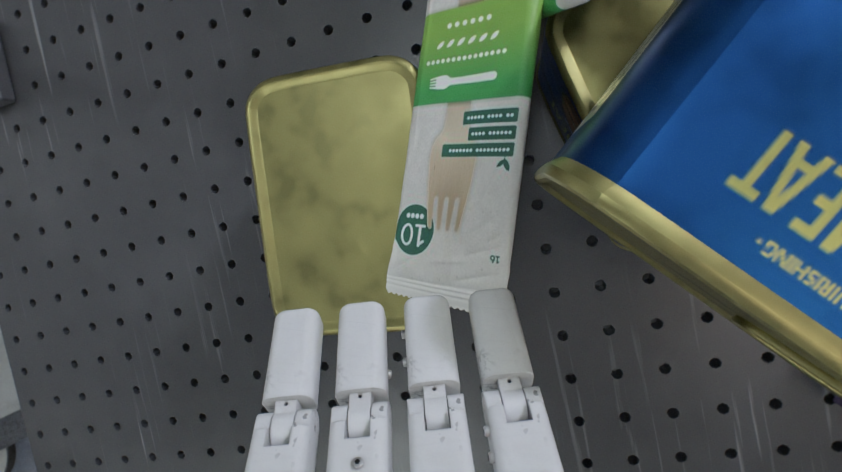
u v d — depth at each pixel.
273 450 0.116
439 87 0.183
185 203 0.325
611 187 0.095
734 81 0.089
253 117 0.214
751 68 0.089
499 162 0.164
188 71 0.317
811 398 0.250
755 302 0.090
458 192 0.174
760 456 0.258
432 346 0.133
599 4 0.179
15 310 0.369
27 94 0.347
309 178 0.212
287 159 0.213
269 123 0.214
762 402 0.255
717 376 0.259
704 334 0.259
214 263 0.324
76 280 0.352
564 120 0.229
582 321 0.273
